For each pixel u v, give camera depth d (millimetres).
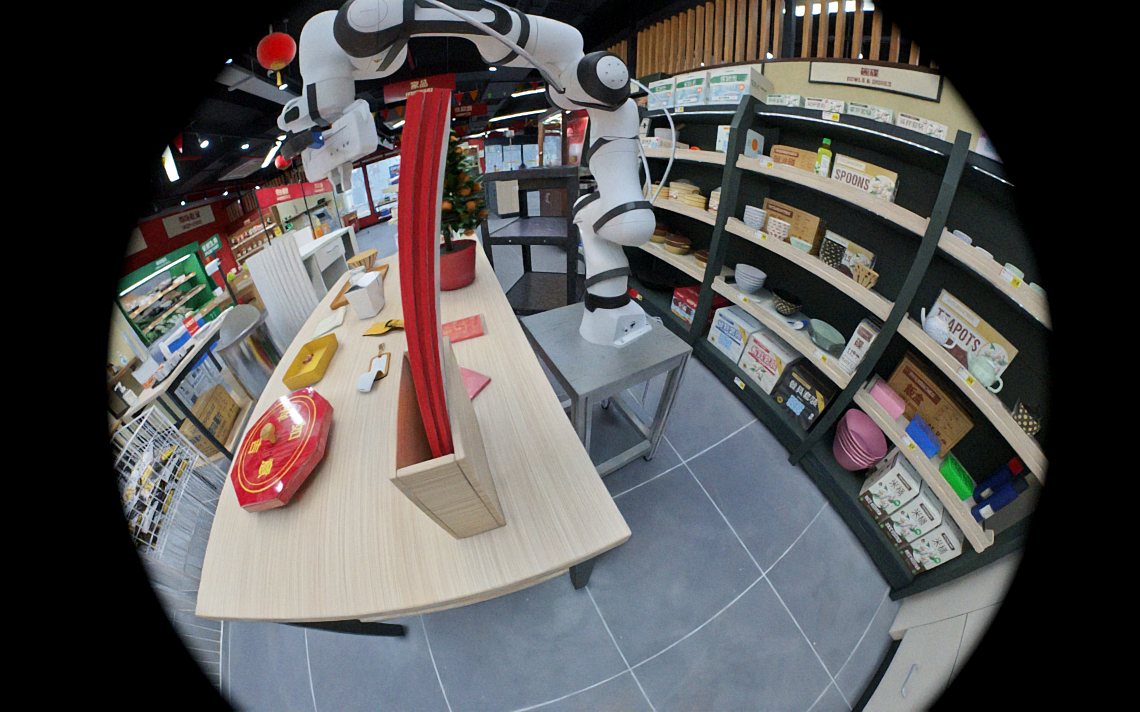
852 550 731
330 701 288
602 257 640
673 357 745
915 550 465
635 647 630
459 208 601
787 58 536
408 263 116
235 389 940
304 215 3594
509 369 510
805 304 1190
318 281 1200
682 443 1245
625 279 678
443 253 731
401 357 281
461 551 273
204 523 515
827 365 878
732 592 736
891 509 617
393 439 200
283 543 215
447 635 619
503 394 463
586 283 703
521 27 197
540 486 345
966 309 334
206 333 610
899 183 458
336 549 238
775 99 642
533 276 2149
